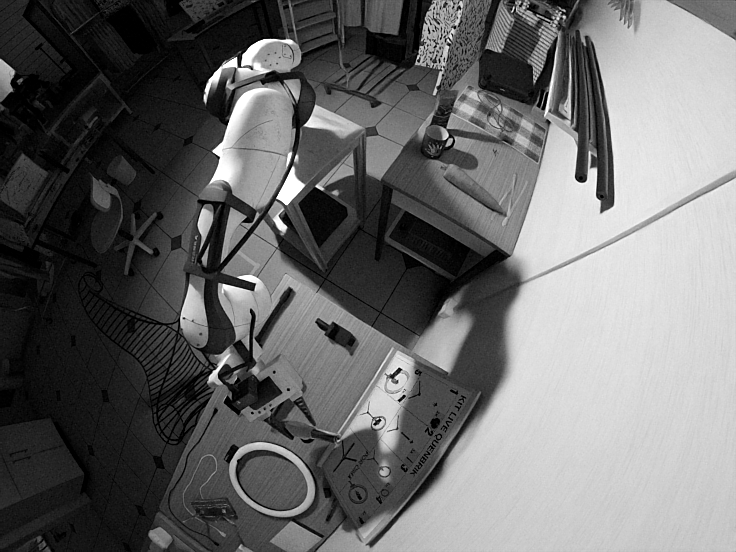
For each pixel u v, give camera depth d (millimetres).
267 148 329
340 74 2133
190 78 2257
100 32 1232
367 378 743
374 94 2048
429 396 555
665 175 190
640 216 230
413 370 648
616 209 309
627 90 306
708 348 88
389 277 1641
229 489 633
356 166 1083
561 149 689
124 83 2472
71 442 1187
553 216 580
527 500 197
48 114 1263
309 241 1136
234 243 1689
